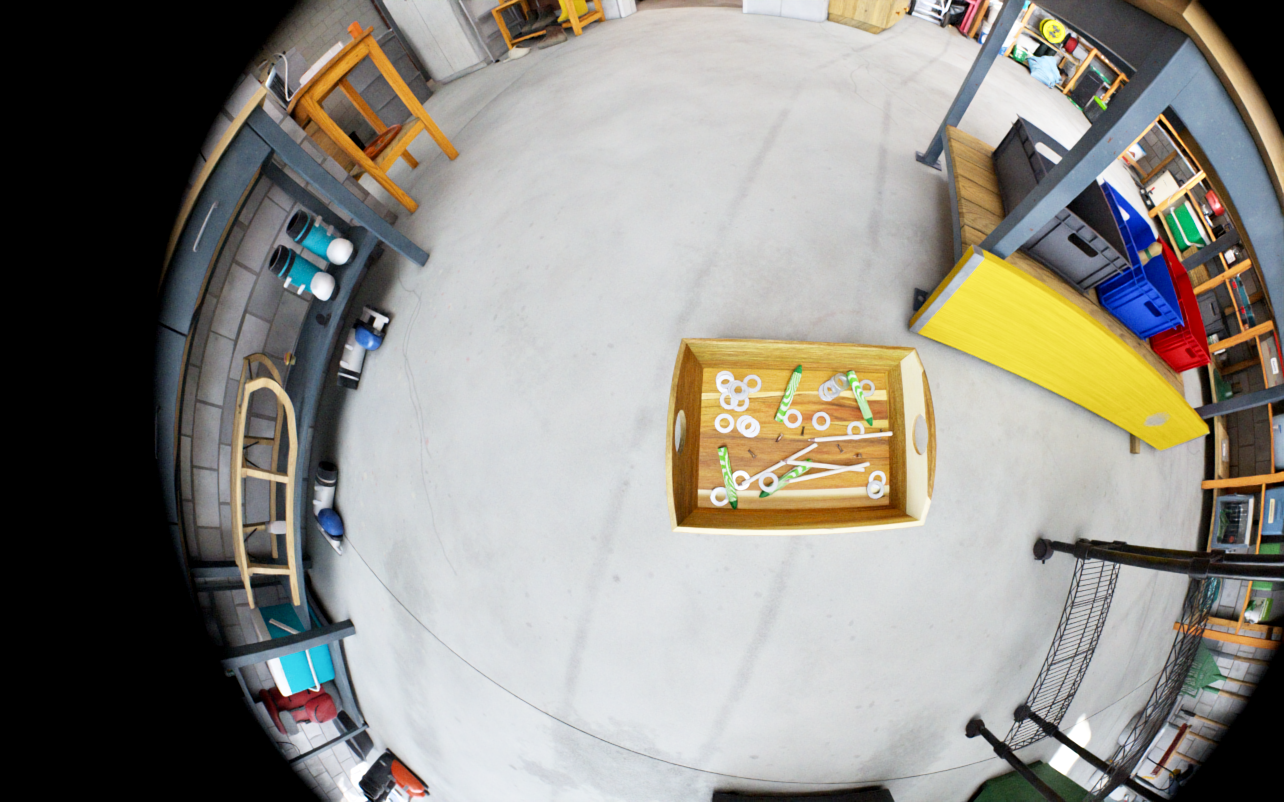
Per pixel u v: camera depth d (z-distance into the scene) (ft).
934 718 1.451
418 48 2.404
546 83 3.208
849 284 2.258
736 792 1.278
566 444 1.963
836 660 1.646
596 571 1.774
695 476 1.862
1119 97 0.327
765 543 1.848
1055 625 1.586
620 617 1.703
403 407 1.979
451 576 1.669
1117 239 1.240
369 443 1.875
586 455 1.951
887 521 1.616
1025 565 1.761
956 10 4.289
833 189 2.491
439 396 2.014
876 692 1.562
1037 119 3.467
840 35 3.673
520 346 2.119
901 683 1.573
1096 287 1.710
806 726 1.496
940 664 1.596
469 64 3.612
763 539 1.854
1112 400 1.696
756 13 3.937
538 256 2.309
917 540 1.845
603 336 2.140
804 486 1.906
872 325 2.185
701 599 1.755
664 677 1.599
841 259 2.309
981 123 3.064
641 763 1.348
